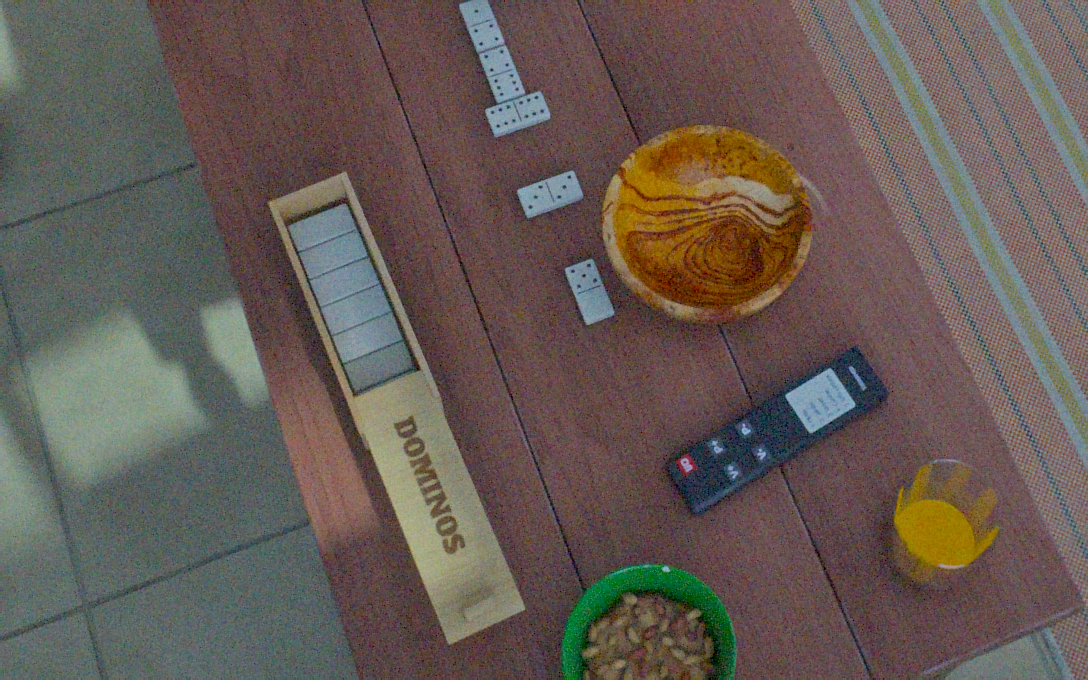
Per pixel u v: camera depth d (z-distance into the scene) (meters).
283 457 1.862
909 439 1.460
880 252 1.533
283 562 1.813
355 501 1.414
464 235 1.520
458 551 1.357
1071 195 2.039
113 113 2.028
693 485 1.415
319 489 1.417
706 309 1.430
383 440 1.392
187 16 1.601
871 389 1.458
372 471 1.425
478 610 1.328
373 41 1.599
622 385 1.468
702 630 1.357
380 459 1.385
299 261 1.498
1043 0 2.154
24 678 1.750
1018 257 2.002
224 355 1.907
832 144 1.577
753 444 1.432
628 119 1.580
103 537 1.815
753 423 1.440
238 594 1.797
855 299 1.512
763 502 1.430
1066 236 2.016
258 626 1.784
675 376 1.474
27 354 1.897
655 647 1.351
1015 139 2.068
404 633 1.371
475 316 1.488
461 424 1.446
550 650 1.370
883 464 1.449
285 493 1.845
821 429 1.441
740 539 1.416
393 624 1.373
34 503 1.827
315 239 1.488
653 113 1.581
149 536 1.818
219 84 1.572
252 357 1.908
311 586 1.804
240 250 1.504
